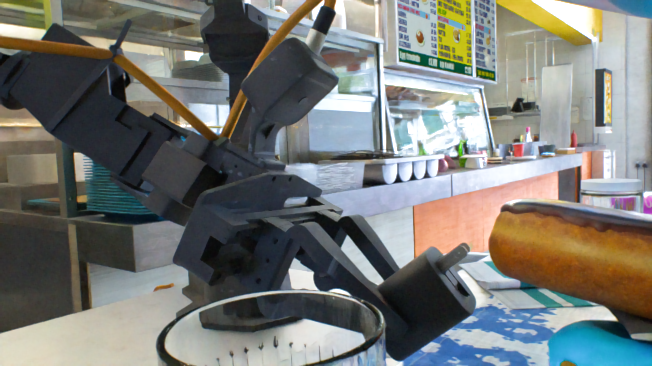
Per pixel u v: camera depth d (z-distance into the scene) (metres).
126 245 1.158
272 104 0.297
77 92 0.341
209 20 0.744
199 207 0.254
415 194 2.163
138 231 1.147
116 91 0.383
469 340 0.401
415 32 2.777
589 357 0.183
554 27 5.475
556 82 5.682
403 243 2.509
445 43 3.071
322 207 0.362
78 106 0.343
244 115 0.822
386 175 1.958
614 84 6.420
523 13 4.799
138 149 0.346
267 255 0.271
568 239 0.205
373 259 0.322
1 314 1.650
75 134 0.341
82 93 0.341
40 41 0.321
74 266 1.319
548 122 5.693
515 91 7.165
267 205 0.320
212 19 0.737
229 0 0.695
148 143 0.346
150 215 1.192
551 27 5.468
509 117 7.161
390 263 0.320
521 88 7.113
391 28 2.625
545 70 5.767
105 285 1.308
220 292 0.738
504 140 7.313
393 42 2.625
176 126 0.344
